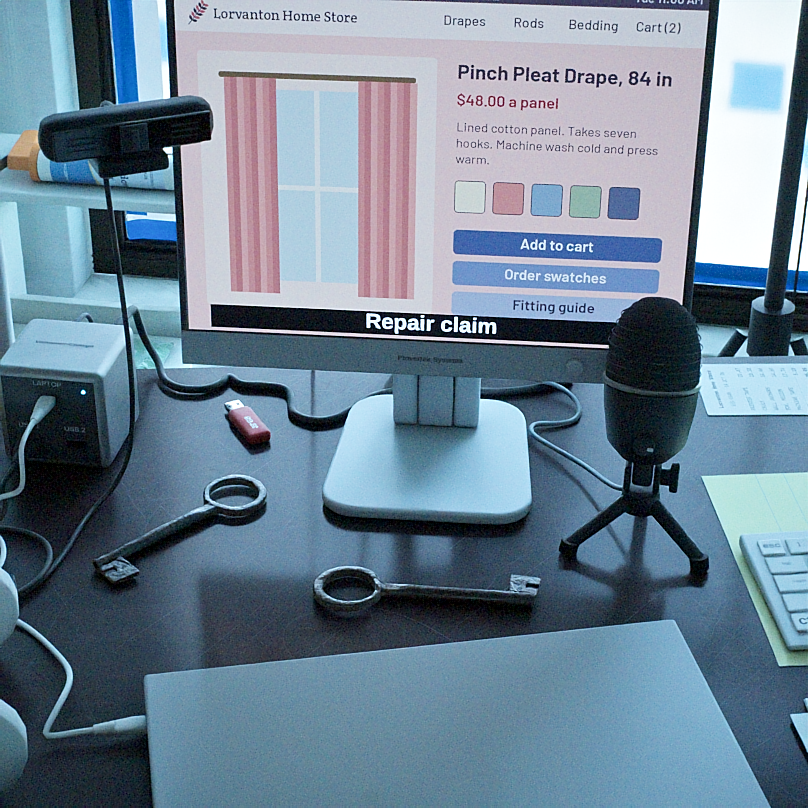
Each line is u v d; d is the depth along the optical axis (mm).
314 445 1259
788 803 935
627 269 1115
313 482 1215
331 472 1206
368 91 1076
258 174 1107
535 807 902
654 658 1012
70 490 1204
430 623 1074
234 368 1359
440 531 1163
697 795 911
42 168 2450
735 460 1245
